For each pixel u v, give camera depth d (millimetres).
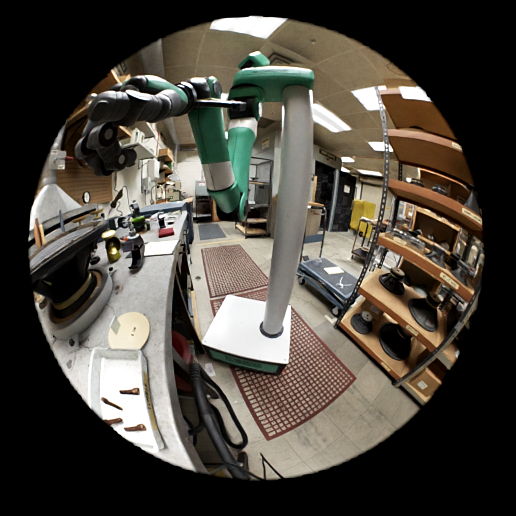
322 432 239
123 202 906
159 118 68
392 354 519
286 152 393
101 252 310
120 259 293
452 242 522
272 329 710
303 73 197
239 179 418
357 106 969
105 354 66
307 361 788
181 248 738
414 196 519
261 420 389
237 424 345
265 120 2263
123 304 163
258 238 3188
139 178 1231
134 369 78
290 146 375
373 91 480
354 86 586
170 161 2319
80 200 296
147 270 271
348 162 4091
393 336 631
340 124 1724
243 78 245
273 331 718
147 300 190
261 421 383
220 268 1951
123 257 306
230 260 2188
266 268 2034
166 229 528
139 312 161
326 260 1667
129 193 1016
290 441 225
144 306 176
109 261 266
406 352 450
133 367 80
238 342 685
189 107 131
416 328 361
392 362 467
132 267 242
